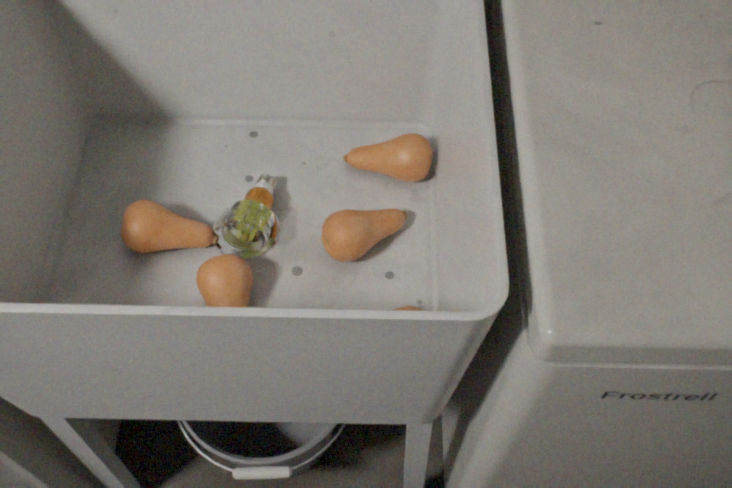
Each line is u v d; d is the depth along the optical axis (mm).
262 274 1015
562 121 763
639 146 747
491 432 914
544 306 662
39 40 1004
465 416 1110
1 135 909
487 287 707
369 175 1098
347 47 1028
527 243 708
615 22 834
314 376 780
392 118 1137
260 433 1461
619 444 897
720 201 714
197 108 1127
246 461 1181
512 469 997
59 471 1183
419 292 1002
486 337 934
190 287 1005
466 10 894
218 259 952
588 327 649
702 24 833
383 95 1099
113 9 984
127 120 1146
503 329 821
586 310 657
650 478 1021
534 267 686
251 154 1116
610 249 688
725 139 752
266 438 1456
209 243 1021
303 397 845
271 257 1028
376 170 1076
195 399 860
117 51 1041
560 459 954
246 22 997
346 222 975
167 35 1017
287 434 1460
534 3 848
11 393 853
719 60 805
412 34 1008
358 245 980
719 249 688
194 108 1127
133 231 980
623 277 673
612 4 848
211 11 984
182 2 973
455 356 721
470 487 1114
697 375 713
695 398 764
